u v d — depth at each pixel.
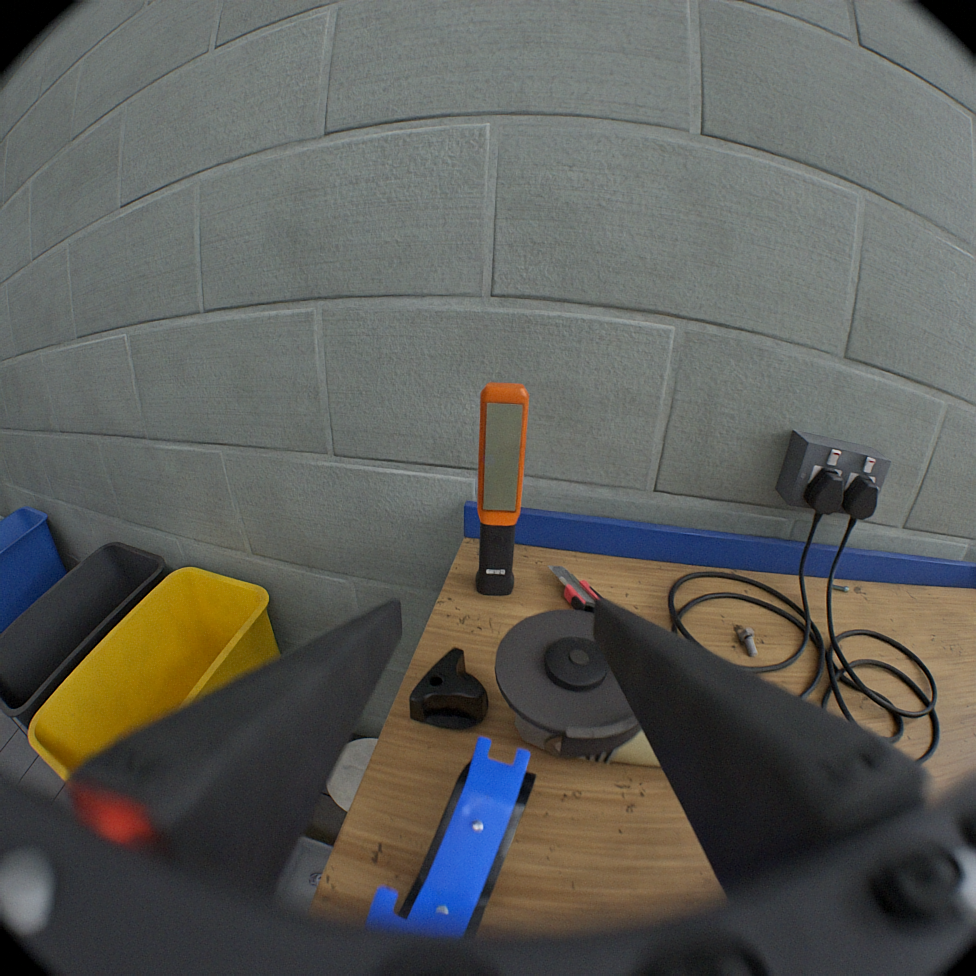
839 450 0.418
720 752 0.053
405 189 0.413
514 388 0.381
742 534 0.529
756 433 0.479
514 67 0.321
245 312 0.517
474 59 0.320
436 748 0.315
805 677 0.367
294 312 0.507
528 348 0.486
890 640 0.388
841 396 0.429
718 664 0.074
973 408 0.371
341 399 0.558
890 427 0.426
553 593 0.495
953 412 0.385
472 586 0.501
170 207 0.442
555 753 0.295
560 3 0.265
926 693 0.310
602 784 0.288
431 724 0.314
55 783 0.657
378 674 0.115
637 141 0.347
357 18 0.292
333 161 0.402
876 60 0.191
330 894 0.196
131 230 0.463
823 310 0.387
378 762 0.298
